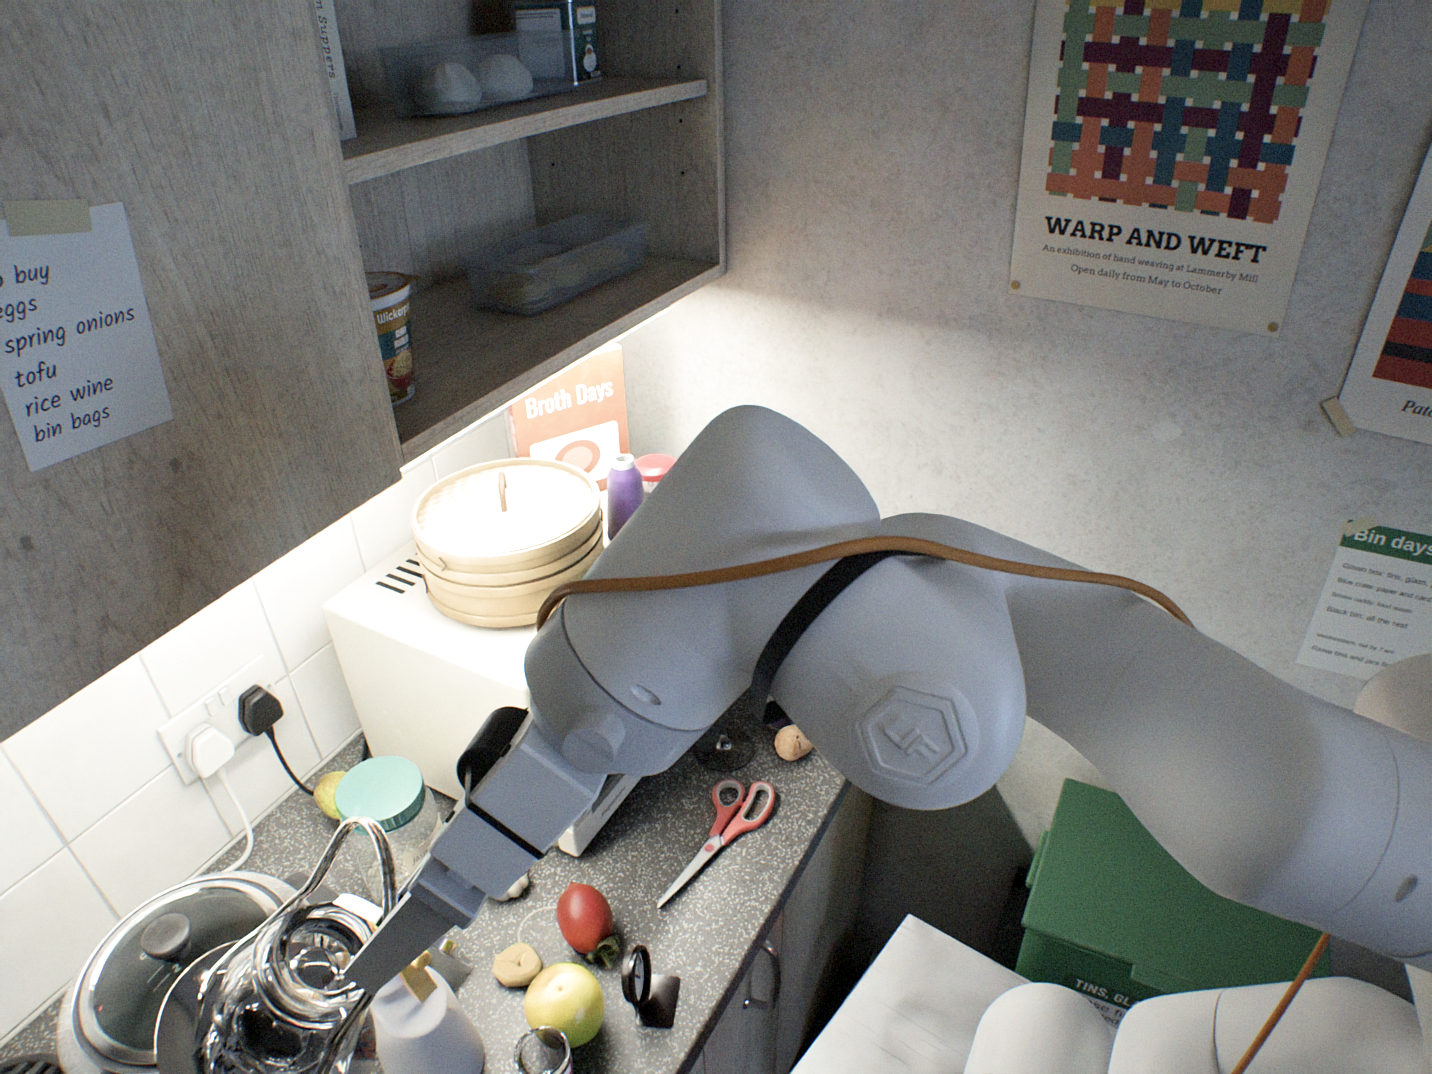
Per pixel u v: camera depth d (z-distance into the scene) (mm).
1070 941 1045
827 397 1191
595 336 939
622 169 1136
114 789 872
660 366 1293
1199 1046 469
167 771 927
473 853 362
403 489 1162
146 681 881
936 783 283
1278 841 287
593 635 319
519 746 337
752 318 1183
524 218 1218
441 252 1097
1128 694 363
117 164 450
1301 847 283
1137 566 1097
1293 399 908
